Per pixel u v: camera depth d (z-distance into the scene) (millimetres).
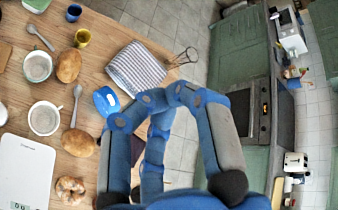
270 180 1318
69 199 480
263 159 1463
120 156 108
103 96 536
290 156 1440
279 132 1464
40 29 505
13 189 390
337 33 1322
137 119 136
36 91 490
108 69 616
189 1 2427
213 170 85
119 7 1749
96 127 596
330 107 1527
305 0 1972
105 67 624
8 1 426
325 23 1452
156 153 169
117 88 659
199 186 1965
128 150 116
